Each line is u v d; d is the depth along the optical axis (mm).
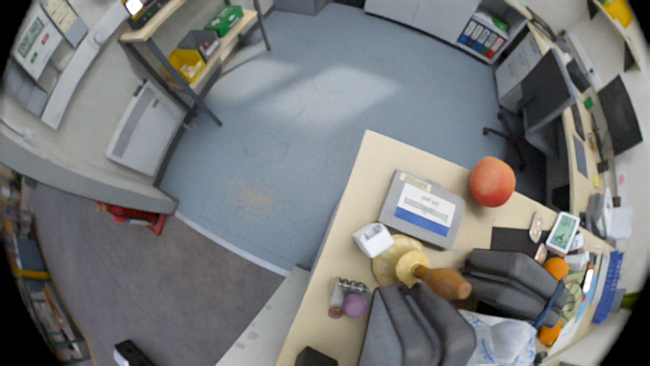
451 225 263
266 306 459
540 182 1262
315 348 221
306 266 1091
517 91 1189
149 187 1031
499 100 1421
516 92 1203
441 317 126
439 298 156
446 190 296
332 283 242
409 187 279
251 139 1311
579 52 707
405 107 1410
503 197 230
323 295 249
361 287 221
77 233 963
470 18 1298
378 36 1634
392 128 1356
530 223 276
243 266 1073
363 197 291
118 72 615
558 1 647
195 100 993
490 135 1373
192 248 1083
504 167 230
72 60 290
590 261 202
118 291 884
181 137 1308
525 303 126
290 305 524
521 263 148
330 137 1325
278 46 1568
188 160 1257
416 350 97
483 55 1545
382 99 1422
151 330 827
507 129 1305
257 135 1320
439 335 108
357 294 203
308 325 234
